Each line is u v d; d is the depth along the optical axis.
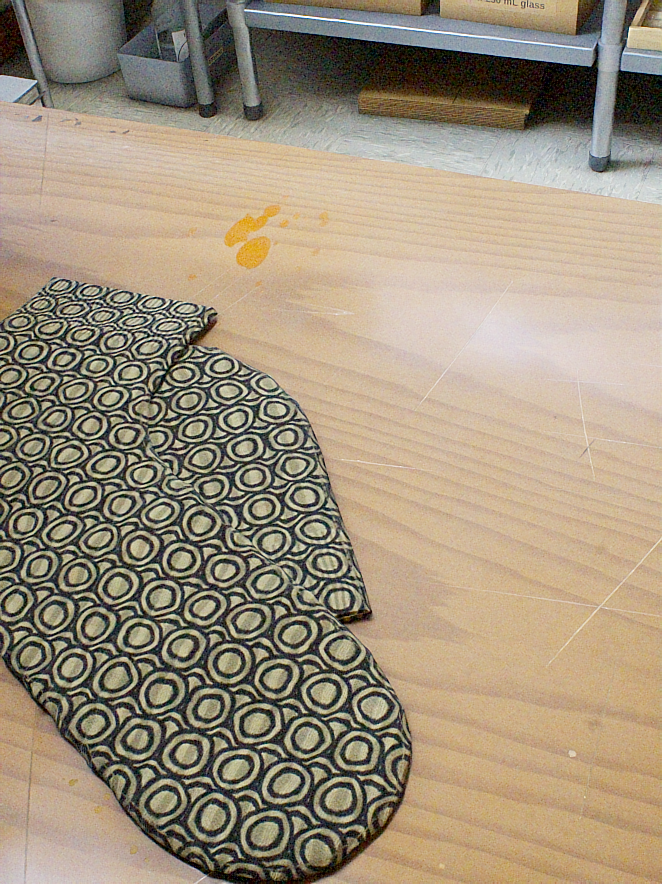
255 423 0.401
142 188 0.528
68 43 2.465
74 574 0.355
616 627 0.334
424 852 0.290
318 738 0.310
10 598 0.353
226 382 0.417
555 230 0.477
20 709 0.331
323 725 0.313
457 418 0.402
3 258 0.497
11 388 0.420
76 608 0.346
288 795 0.298
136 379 0.416
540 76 2.305
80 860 0.296
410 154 2.215
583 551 0.355
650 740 0.307
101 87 2.524
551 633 0.334
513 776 0.303
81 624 0.342
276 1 2.174
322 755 0.306
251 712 0.318
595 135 2.065
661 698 0.316
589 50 1.943
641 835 0.288
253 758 0.308
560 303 0.442
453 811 0.297
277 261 0.478
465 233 0.481
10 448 0.397
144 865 0.294
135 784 0.305
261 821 0.294
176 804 0.300
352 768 0.303
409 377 0.419
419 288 0.457
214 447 0.395
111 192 0.528
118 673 0.328
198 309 0.451
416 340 0.434
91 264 0.488
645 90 2.314
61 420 0.405
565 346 0.424
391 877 0.286
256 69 2.295
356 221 0.494
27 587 0.355
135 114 2.423
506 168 2.151
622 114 2.255
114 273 0.482
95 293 0.464
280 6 2.164
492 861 0.287
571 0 1.938
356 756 0.305
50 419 0.406
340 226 0.492
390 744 0.308
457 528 0.366
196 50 2.280
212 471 0.387
